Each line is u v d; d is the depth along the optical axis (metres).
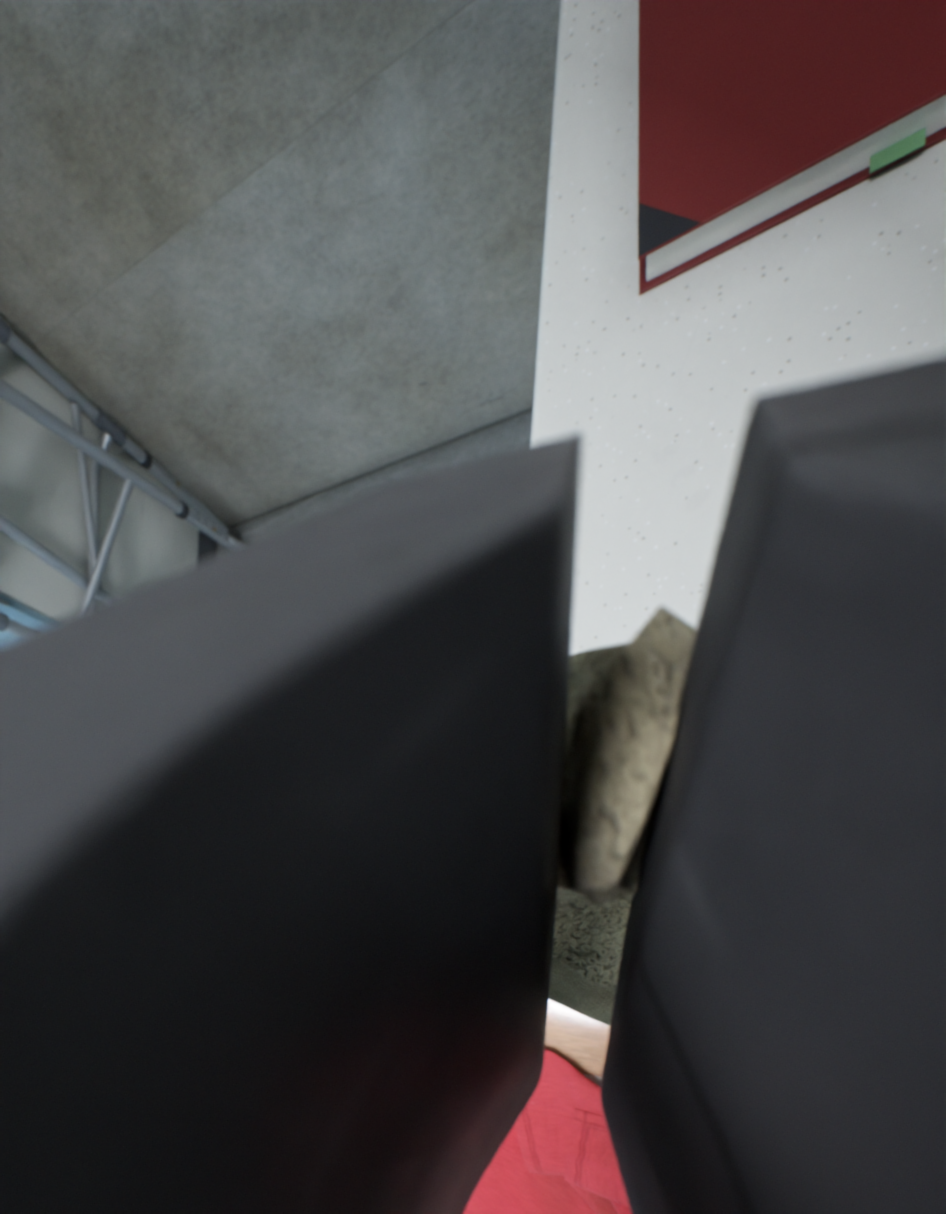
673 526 0.339
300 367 1.140
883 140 0.279
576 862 0.058
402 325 1.049
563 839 0.074
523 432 1.220
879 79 0.271
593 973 0.107
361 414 1.242
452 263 0.945
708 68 0.304
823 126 0.282
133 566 1.412
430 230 0.901
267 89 0.753
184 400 1.227
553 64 0.720
